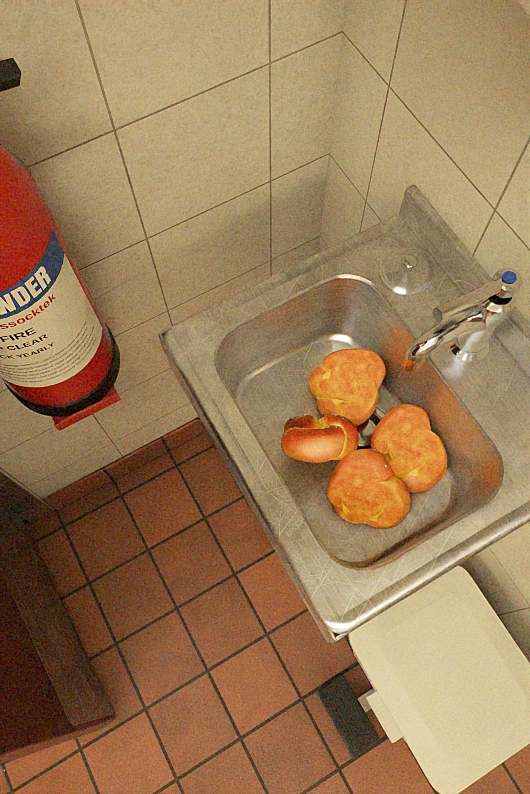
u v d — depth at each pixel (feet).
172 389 4.522
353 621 2.174
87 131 2.382
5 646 3.362
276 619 4.905
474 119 2.166
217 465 5.357
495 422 2.439
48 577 4.939
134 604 4.954
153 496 5.265
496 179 2.208
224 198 3.094
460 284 2.627
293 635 4.862
